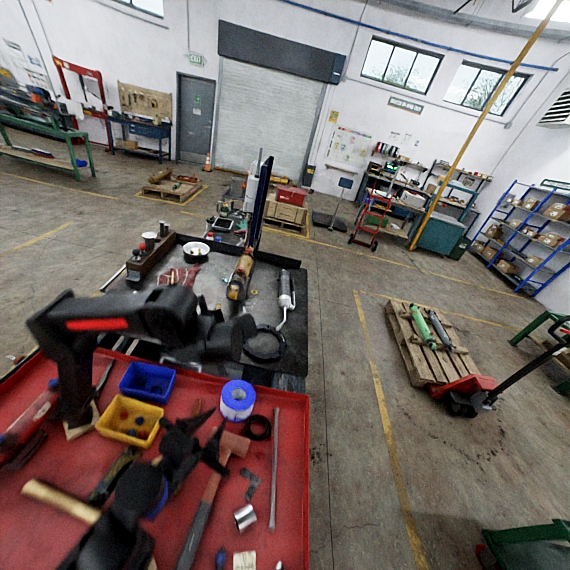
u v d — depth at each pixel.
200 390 0.843
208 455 0.431
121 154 6.542
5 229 2.886
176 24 5.285
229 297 1.121
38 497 0.537
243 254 1.348
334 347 2.529
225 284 1.312
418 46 5.147
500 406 2.331
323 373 2.248
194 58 5.541
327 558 1.256
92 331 0.398
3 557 0.489
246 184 1.585
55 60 5.585
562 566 1.327
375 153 6.453
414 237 5.042
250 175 1.647
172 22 5.275
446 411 2.160
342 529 1.361
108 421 0.680
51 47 5.753
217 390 0.857
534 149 5.428
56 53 5.799
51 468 0.587
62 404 0.565
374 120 6.004
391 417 2.014
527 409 2.377
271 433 0.779
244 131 6.387
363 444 1.790
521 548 1.330
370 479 1.602
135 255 1.153
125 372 0.763
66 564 0.310
